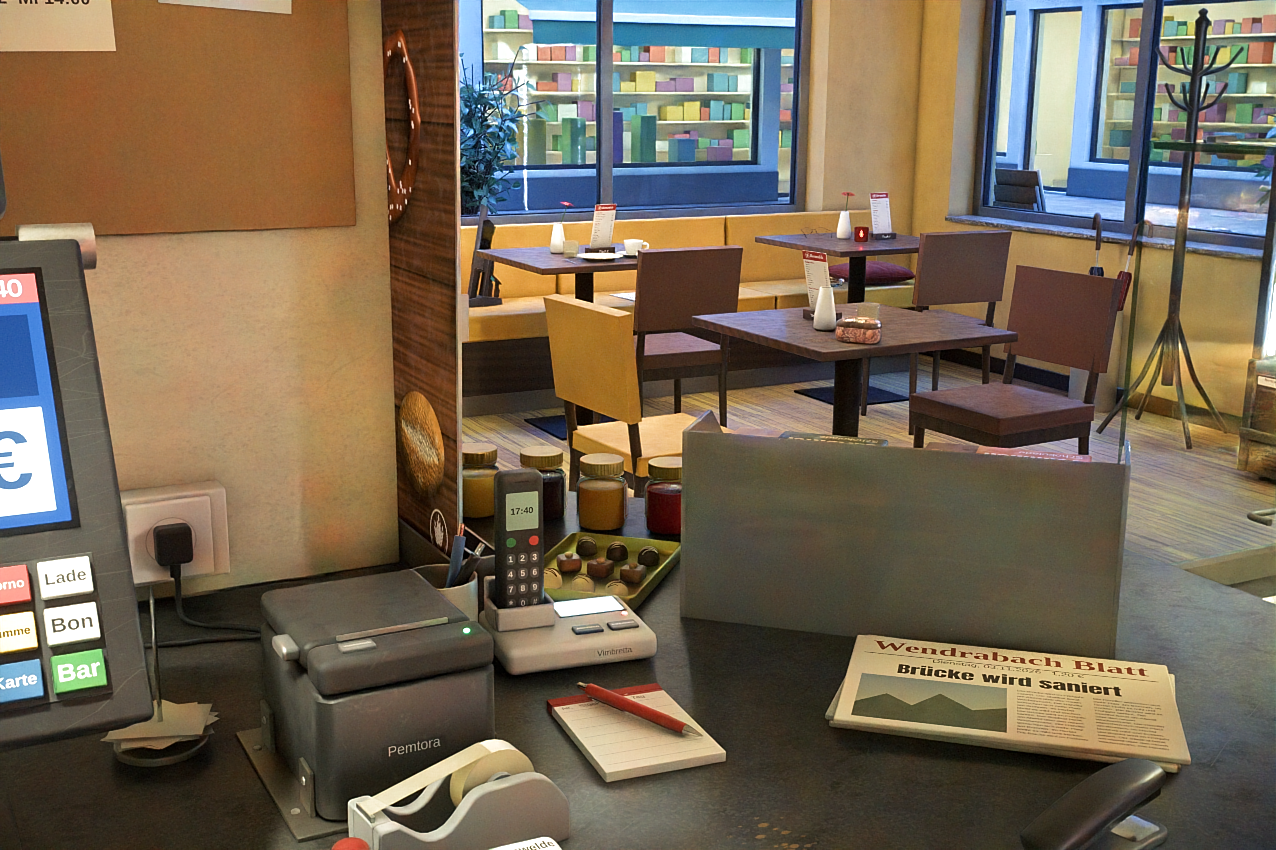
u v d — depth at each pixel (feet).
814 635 4.818
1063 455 4.723
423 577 4.521
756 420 21.131
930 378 24.239
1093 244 22.488
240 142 4.885
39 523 3.117
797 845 3.489
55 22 4.551
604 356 12.909
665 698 4.245
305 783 3.593
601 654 4.512
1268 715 4.242
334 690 3.476
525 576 4.583
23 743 2.969
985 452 4.754
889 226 22.449
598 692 4.180
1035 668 4.412
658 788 3.768
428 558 5.232
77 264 3.360
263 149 4.925
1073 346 15.461
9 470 3.132
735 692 4.363
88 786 3.767
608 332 12.753
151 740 3.883
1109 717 4.076
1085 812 3.319
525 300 22.253
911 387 20.172
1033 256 23.666
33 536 3.106
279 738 3.875
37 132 4.594
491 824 3.375
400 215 5.343
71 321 3.306
